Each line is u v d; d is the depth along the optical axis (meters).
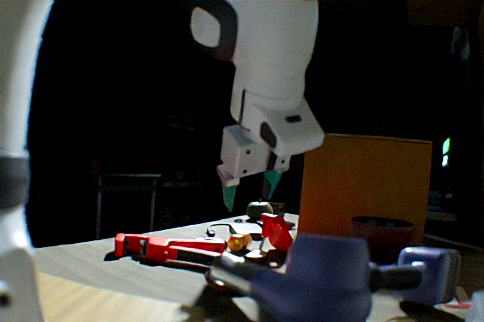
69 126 4.113
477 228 0.766
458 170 0.981
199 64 4.631
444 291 0.308
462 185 1.271
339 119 4.675
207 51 0.410
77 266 0.410
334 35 3.249
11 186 0.170
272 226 0.604
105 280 0.381
